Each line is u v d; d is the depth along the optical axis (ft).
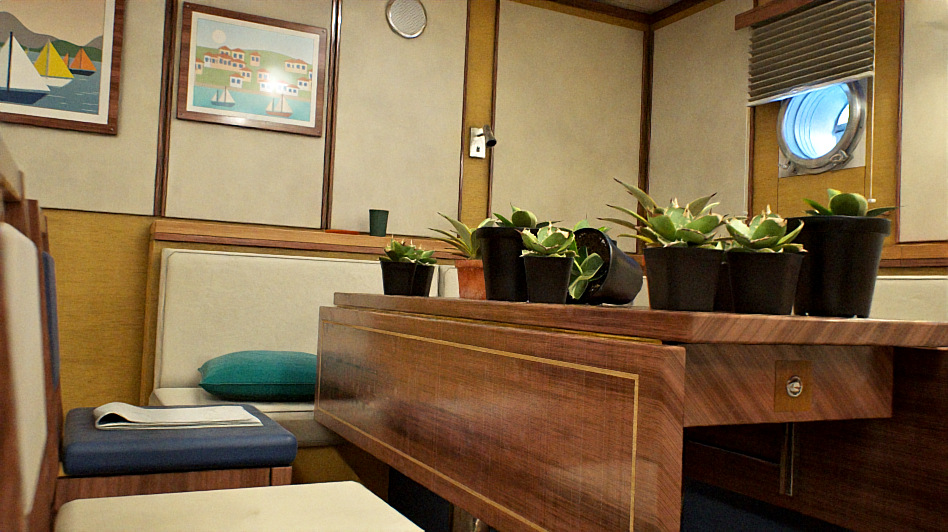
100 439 4.693
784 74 9.238
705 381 3.249
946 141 7.657
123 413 5.216
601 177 11.425
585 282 5.075
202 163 9.006
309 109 9.505
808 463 4.378
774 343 3.065
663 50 11.539
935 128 7.764
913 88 7.996
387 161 9.988
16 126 8.201
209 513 3.282
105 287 8.579
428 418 4.634
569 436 3.317
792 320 3.105
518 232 4.891
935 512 3.724
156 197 8.775
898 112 8.118
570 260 4.512
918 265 7.211
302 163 9.511
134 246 8.713
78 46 8.420
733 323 2.969
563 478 3.339
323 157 9.626
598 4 11.477
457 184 10.412
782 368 3.439
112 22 8.569
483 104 10.646
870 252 3.626
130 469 4.691
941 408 3.726
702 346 3.245
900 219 8.042
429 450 4.595
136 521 3.131
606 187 11.460
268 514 3.305
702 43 10.807
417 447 4.755
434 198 10.263
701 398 3.238
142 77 8.742
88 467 4.586
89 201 8.489
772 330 3.056
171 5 8.925
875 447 4.020
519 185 10.824
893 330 3.365
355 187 9.797
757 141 9.871
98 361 8.536
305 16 9.558
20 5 8.189
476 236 5.098
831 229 3.596
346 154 9.754
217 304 8.141
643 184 11.804
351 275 8.782
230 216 9.131
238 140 9.186
